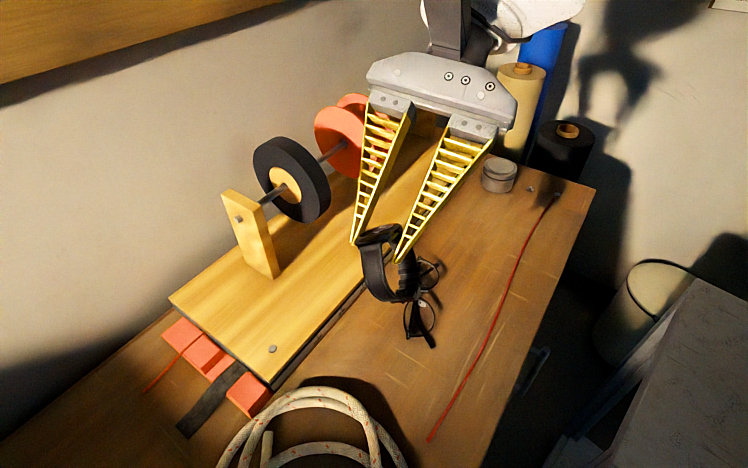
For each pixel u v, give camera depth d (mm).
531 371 627
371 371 477
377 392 458
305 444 405
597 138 1248
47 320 433
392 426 430
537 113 1064
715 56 971
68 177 396
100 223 441
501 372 475
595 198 1366
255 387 438
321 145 639
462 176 291
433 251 627
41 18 319
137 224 479
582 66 1157
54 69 353
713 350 556
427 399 452
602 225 1409
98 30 355
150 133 449
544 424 1235
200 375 475
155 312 555
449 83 295
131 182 453
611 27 1062
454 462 404
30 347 429
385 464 403
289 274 548
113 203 445
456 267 601
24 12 309
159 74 432
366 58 742
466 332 517
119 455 410
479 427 429
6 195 359
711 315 600
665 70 1046
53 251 411
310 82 639
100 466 403
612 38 1075
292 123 641
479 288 571
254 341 470
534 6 264
